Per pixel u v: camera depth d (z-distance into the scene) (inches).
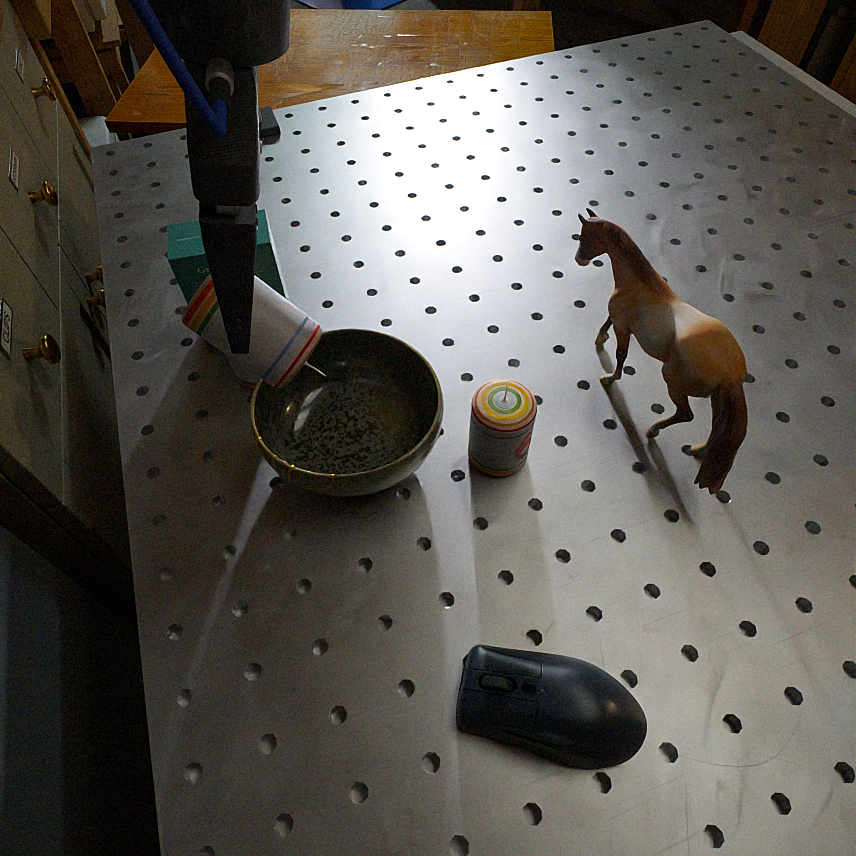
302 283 27.28
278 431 21.44
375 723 16.95
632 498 20.74
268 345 15.29
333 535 20.23
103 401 36.05
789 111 34.44
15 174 31.74
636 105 35.20
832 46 58.90
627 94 35.93
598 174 31.44
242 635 18.42
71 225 39.38
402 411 22.27
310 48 72.77
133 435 22.75
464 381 24.45
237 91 10.09
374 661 17.90
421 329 25.49
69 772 22.63
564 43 107.11
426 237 28.90
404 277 27.34
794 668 17.50
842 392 23.08
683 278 26.86
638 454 21.74
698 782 15.96
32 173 34.76
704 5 114.46
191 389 23.94
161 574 19.78
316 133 34.33
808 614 18.37
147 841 27.16
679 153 32.34
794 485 20.87
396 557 19.73
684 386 18.95
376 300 26.54
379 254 28.28
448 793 15.95
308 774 16.28
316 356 22.34
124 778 26.79
